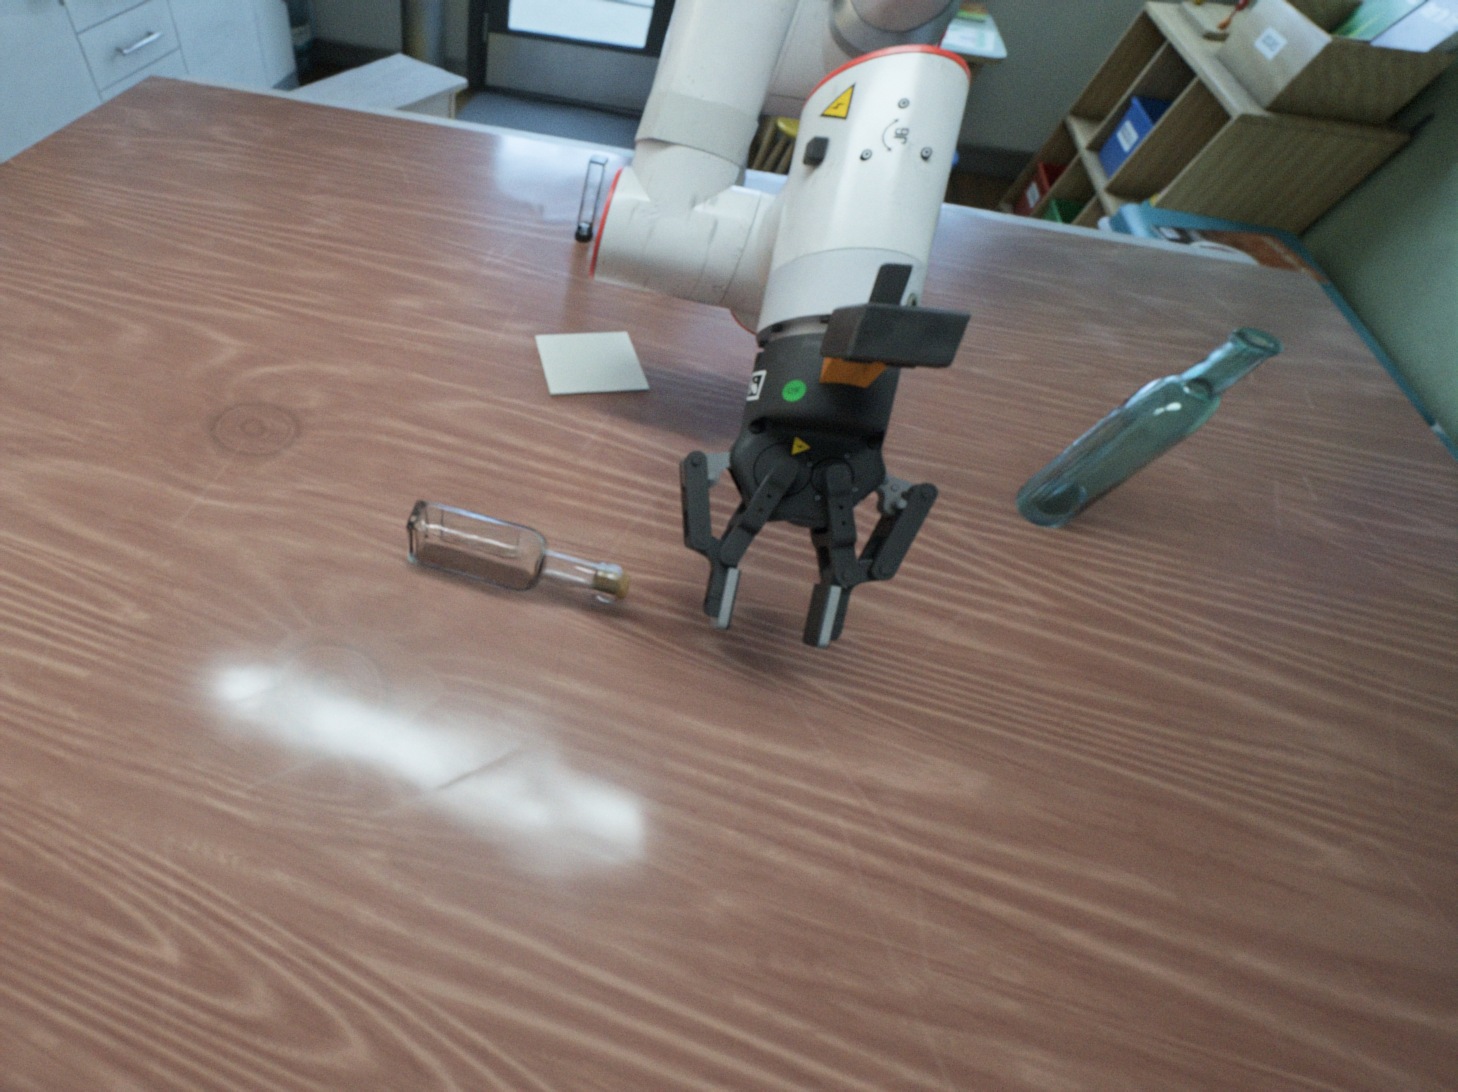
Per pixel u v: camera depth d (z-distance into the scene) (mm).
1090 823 385
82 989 329
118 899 353
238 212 785
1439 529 523
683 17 394
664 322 669
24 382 598
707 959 341
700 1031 323
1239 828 384
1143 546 508
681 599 472
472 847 371
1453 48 1364
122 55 1935
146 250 732
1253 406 608
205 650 441
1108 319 686
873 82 316
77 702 418
